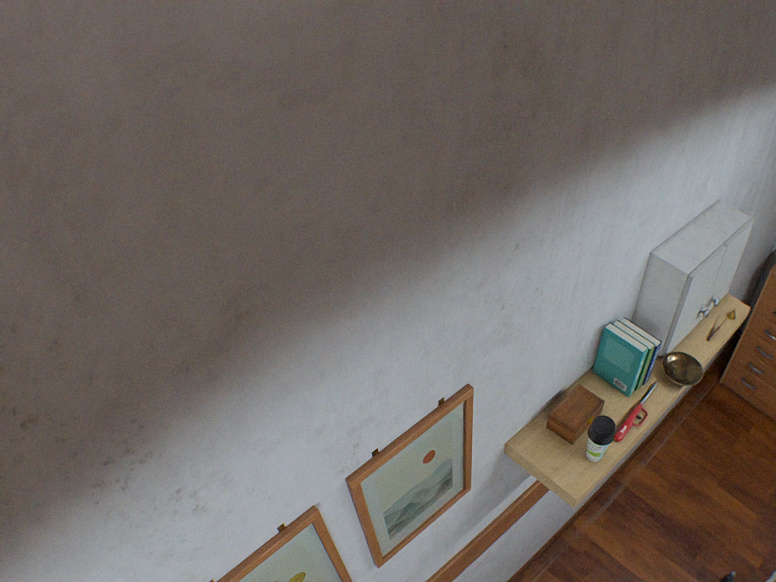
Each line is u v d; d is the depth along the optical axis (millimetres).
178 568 858
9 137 331
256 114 541
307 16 503
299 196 660
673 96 1210
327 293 800
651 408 1751
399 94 673
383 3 559
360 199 740
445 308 1048
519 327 1311
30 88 321
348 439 1052
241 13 444
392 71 640
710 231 1758
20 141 343
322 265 760
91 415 580
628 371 1707
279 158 602
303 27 509
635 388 1784
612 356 1721
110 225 480
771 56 1532
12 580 562
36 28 287
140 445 669
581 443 1663
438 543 1727
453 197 881
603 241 1381
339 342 881
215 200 569
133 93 414
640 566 2901
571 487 1572
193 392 702
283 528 1043
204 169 534
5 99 305
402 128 715
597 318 1643
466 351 1195
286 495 997
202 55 445
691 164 1526
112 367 575
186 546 848
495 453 1646
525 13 727
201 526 854
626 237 1472
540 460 1622
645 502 3141
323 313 817
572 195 1145
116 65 380
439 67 689
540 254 1190
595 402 1683
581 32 841
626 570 2886
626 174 1266
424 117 731
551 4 749
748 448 3386
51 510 584
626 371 1713
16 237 393
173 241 556
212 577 949
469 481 1568
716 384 3698
